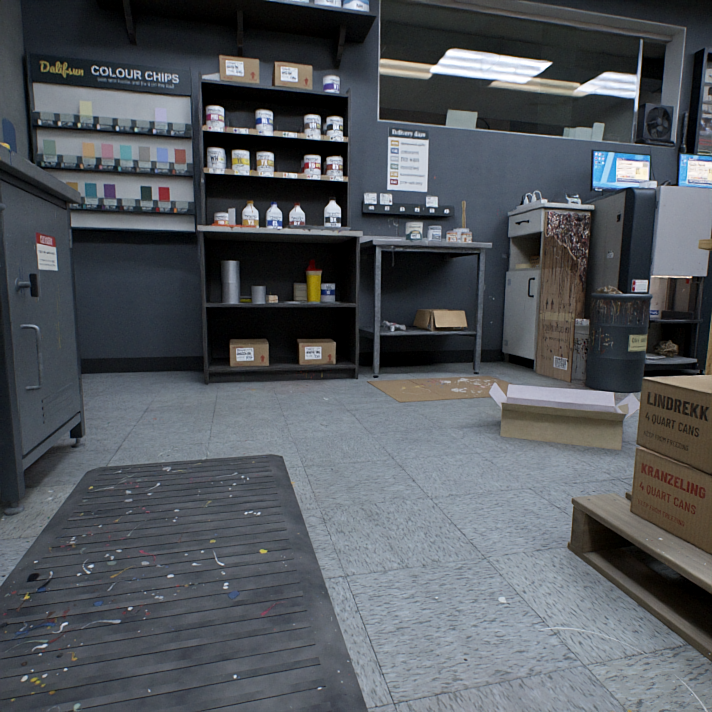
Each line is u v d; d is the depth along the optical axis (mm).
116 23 2922
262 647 752
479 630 812
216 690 673
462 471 1519
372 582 941
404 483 1422
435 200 3494
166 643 760
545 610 864
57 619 813
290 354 3408
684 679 713
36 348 1248
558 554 1047
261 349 2945
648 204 2962
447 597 898
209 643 760
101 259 3075
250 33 3100
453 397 2535
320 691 673
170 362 3252
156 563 978
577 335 3067
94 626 795
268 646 754
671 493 892
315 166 3058
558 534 1133
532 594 909
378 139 3380
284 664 719
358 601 884
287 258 3315
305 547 1055
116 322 3145
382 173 3418
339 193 3337
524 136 3629
